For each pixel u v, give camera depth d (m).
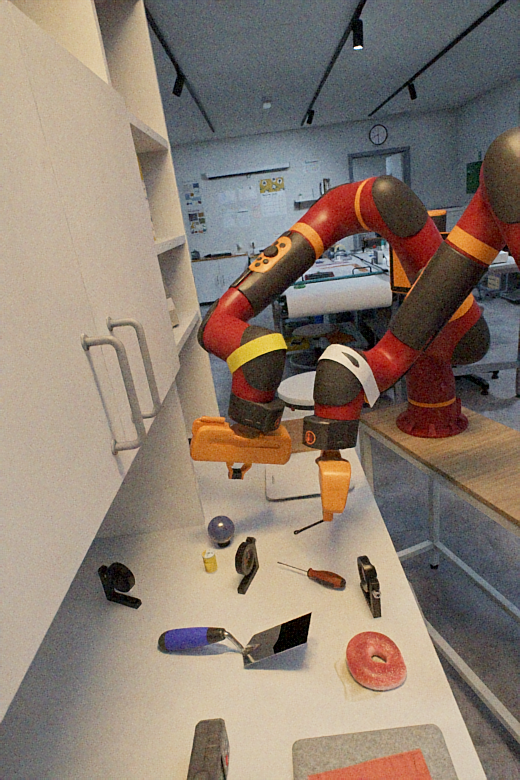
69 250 0.506
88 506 0.472
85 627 0.884
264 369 0.843
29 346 0.398
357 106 6.580
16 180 0.413
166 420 1.032
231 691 0.730
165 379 0.854
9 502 0.343
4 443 0.346
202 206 8.153
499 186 0.620
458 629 1.640
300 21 3.251
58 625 0.897
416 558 1.981
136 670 0.785
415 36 3.910
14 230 0.398
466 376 3.532
